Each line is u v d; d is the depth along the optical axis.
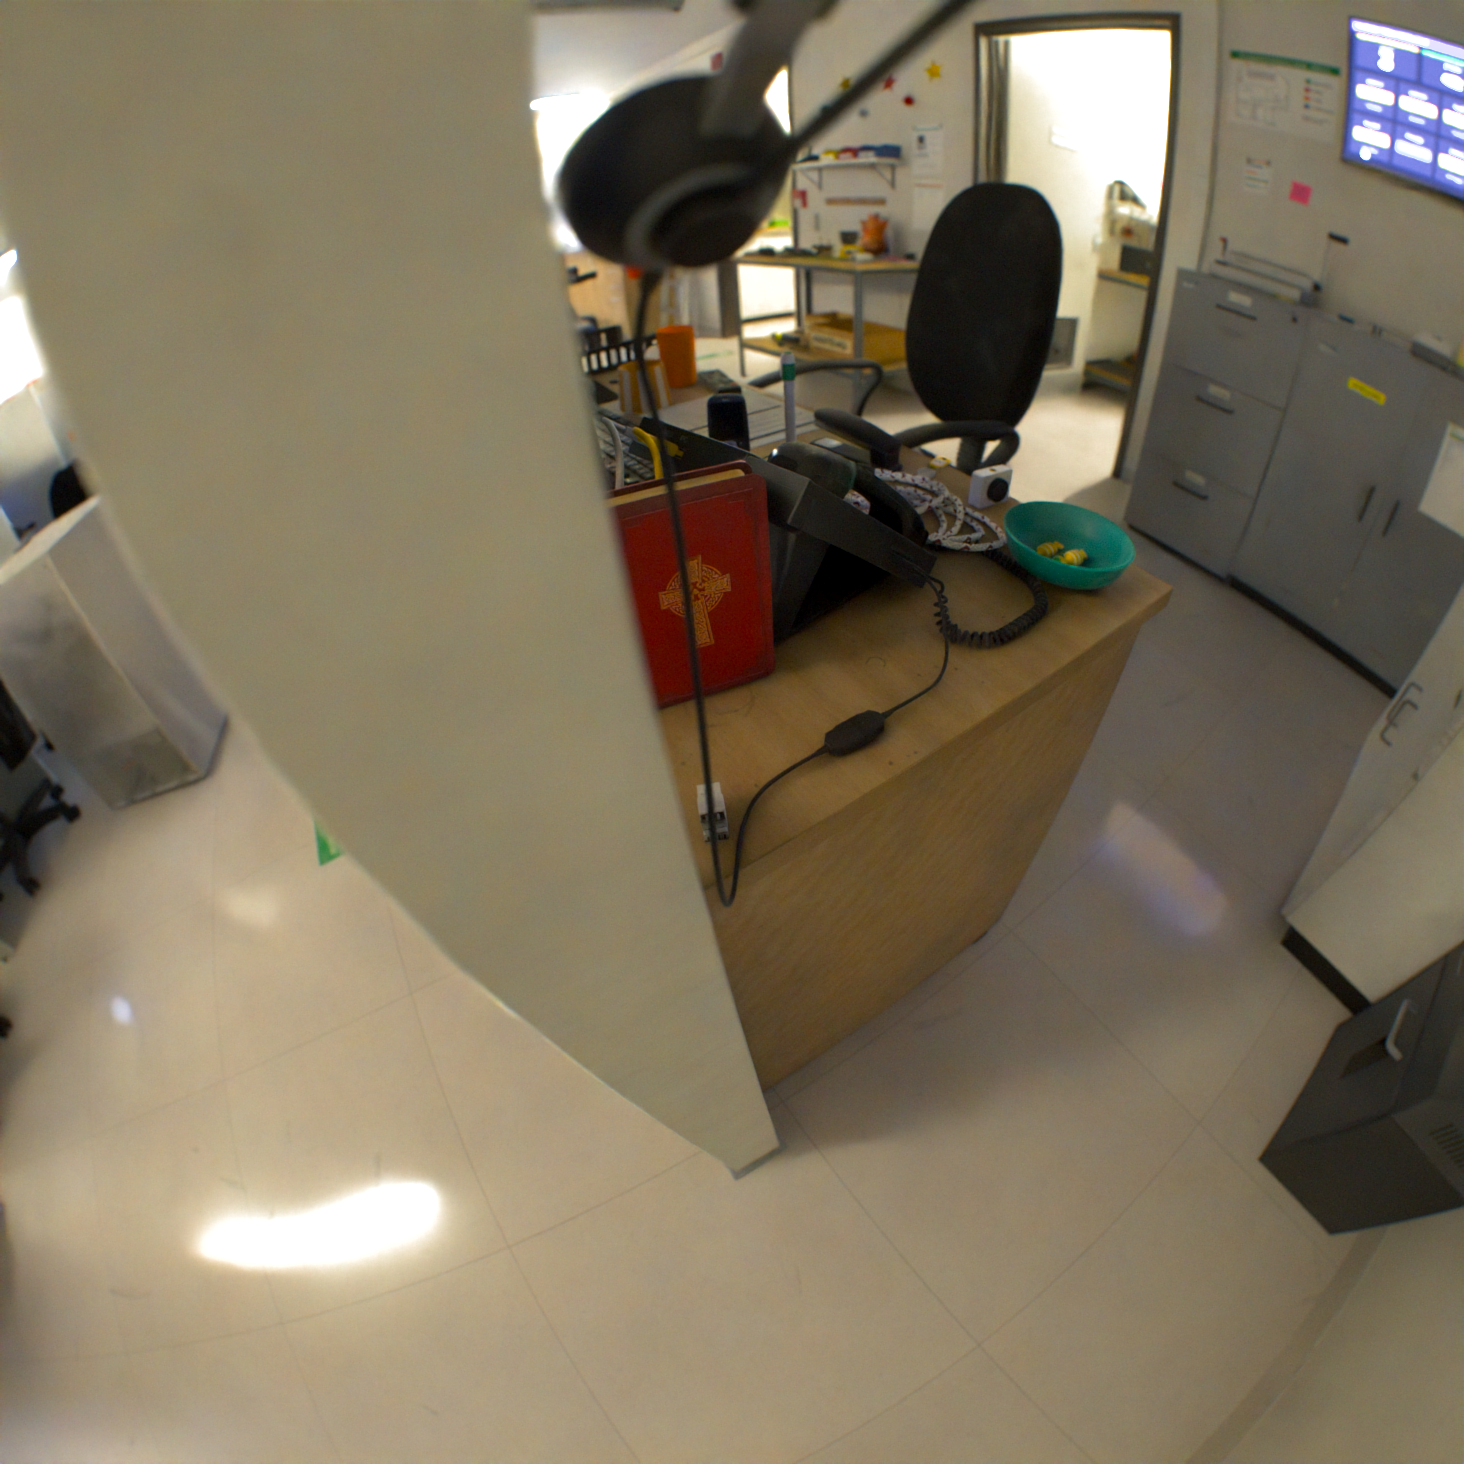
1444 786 0.573
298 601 0.082
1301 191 1.115
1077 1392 0.472
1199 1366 0.443
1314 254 1.217
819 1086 0.898
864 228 2.592
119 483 0.054
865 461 0.779
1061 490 2.346
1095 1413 0.436
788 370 0.749
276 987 0.996
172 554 0.064
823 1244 0.710
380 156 0.051
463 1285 0.638
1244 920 1.003
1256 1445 0.260
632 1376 0.555
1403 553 1.173
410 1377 0.501
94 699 1.103
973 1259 0.667
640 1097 0.309
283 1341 0.486
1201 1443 0.336
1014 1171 0.759
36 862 1.165
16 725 1.012
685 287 4.359
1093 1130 0.784
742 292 4.801
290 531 0.075
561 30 2.225
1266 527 1.573
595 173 0.088
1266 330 1.261
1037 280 0.938
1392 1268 0.364
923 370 1.337
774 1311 0.636
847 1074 0.909
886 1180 0.776
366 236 0.058
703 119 0.081
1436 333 0.982
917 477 0.736
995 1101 0.848
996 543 0.596
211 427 0.059
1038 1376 0.507
